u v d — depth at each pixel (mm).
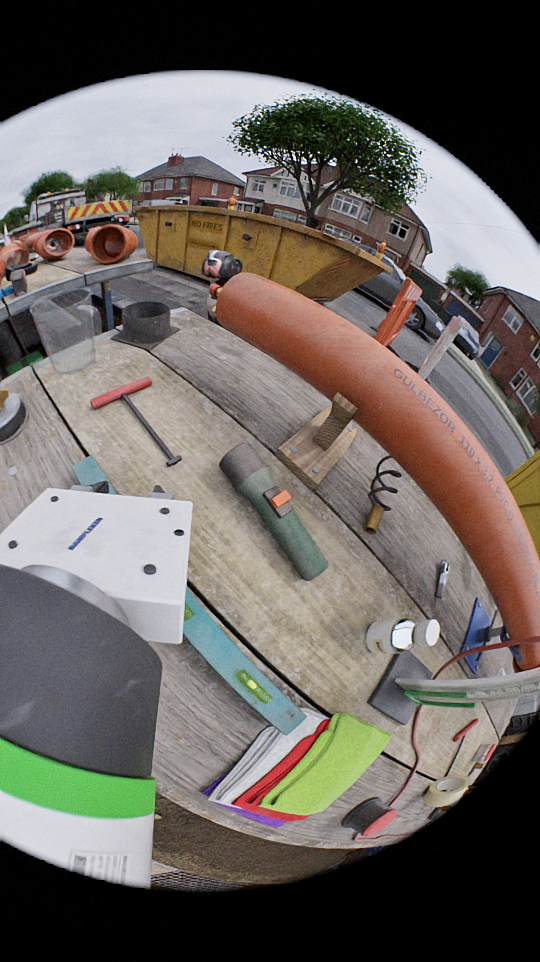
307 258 1454
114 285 2268
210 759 164
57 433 354
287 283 1765
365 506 353
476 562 194
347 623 261
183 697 207
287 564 297
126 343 487
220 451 370
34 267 517
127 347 483
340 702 205
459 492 189
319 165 2696
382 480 386
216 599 268
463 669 202
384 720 180
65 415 373
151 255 2608
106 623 66
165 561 118
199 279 2550
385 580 294
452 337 899
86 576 102
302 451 364
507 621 135
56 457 333
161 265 2636
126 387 393
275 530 287
